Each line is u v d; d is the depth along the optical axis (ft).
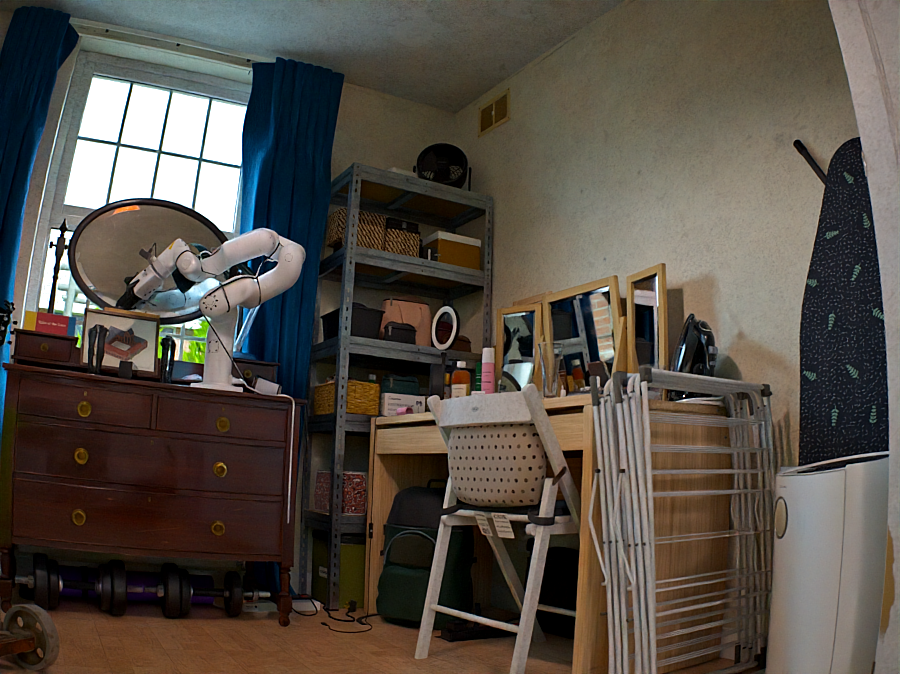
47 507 6.525
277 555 7.734
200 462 7.443
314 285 10.163
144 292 7.990
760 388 6.151
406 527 8.430
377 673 5.994
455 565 8.142
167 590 7.197
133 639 6.155
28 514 6.407
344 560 9.169
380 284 11.154
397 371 11.089
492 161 11.279
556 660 6.608
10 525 6.284
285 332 10.053
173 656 5.800
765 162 6.777
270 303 9.907
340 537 9.182
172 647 6.107
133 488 7.031
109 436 6.985
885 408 4.896
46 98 8.724
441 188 10.585
